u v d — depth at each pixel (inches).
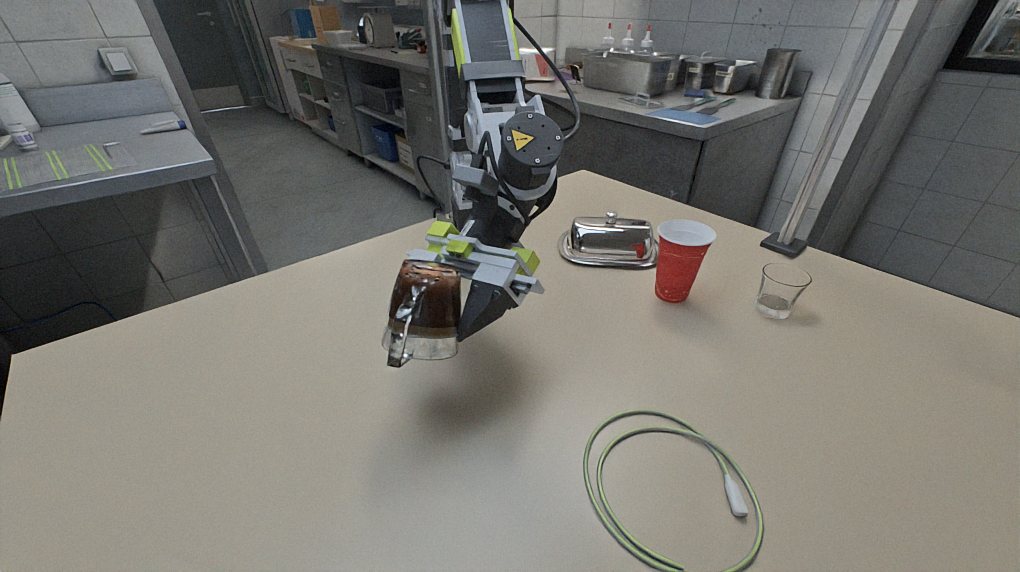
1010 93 62.75
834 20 56.93
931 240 75.83
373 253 30.53
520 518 15.10
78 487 16.19
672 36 73.68
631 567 13.80
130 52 52.97
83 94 51.60
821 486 16.00
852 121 59.57
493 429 18.17
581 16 85.72
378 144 135.76
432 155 104.38
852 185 66.15
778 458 16.96
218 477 16.47
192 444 17.69
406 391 19.94
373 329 23.64
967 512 15.19
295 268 28.94
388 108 122.15
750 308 24.95
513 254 16.64
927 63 60.96
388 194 125.73
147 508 15.51
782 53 57.49
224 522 15.07
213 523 15.05
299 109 183.65
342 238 103.37
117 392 20.03
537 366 21.21
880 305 25.09
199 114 59.84
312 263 29.46
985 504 15.42
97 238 59.05
